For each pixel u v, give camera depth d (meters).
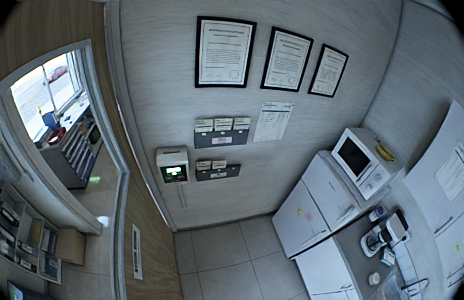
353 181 0.898
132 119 0.666
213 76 0.643
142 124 0.714
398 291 0.462
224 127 0.815
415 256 0.504
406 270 0.537
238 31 0.520
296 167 1.370
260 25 0.518
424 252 0.424
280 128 0.976
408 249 0.604
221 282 1.357
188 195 1.244
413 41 0.395
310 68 0.711
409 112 0.668
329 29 0.548
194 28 0.479
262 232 1.826
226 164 1.090
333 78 0.772
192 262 1.481
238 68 0.641
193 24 0.466
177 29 0.465
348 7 0.438
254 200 1.610
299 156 1.259
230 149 0.999
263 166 1.219
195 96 0.696
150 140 0.794
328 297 0.893
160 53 0.514
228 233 1.782
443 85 0.280
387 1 0.321
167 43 0.494
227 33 0.518
